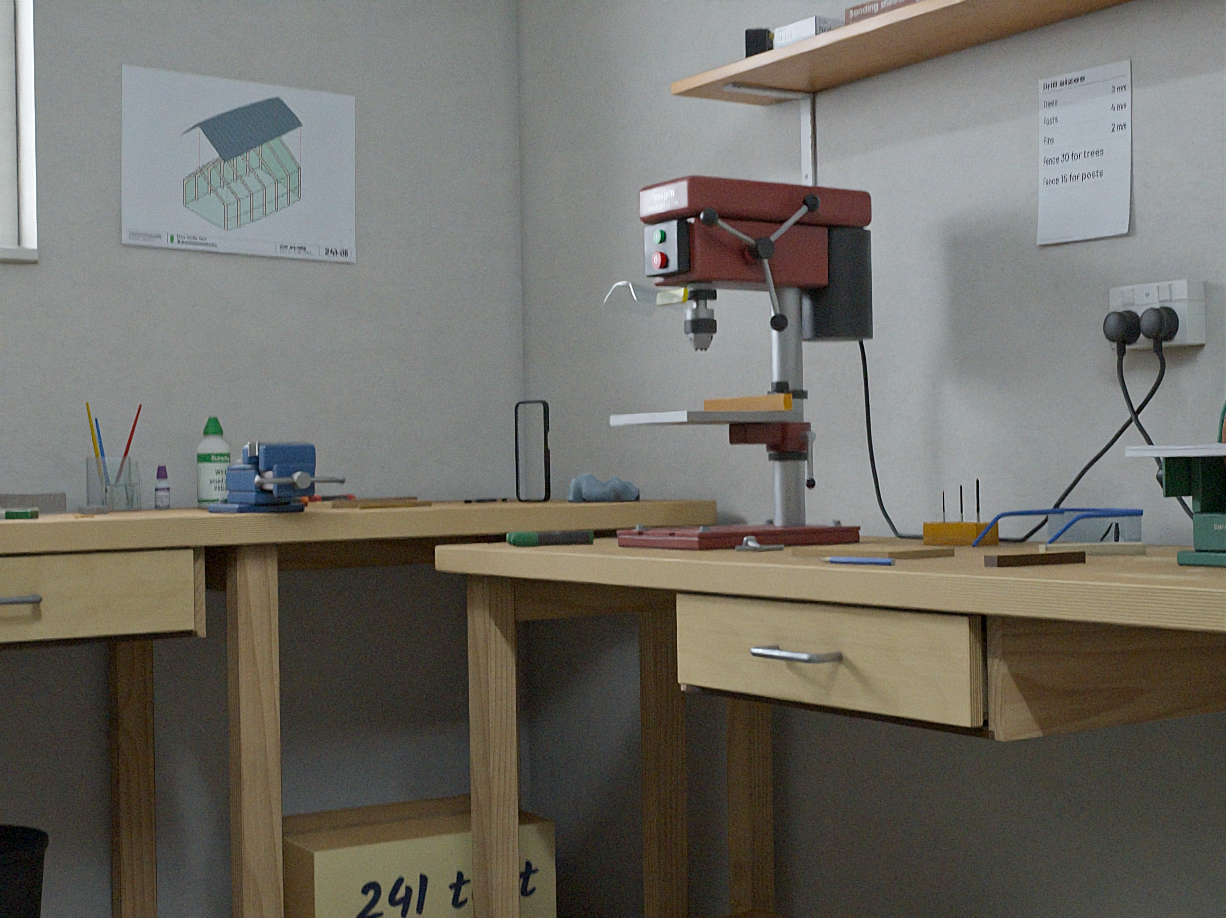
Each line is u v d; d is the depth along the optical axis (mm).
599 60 3148
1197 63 2087
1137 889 2177
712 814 2900
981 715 1639
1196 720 2101
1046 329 2287
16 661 2862
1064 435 2264
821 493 2661
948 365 2435
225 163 3062
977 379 2390
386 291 3228
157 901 2983
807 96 2658
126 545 2307
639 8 3042
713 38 2869
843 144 2609
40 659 2882
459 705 3299
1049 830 2294
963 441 2414
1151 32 2142
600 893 3182
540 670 3344
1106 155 2199
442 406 3287
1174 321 2070
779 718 2752
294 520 2435
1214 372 2073
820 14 2648
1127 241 2176
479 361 3331
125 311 2966
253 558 2442
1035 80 2297
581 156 3201
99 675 2934
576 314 3222
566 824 3275
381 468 3218
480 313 3333
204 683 3032
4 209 2958
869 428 2475
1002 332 2351
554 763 3307
